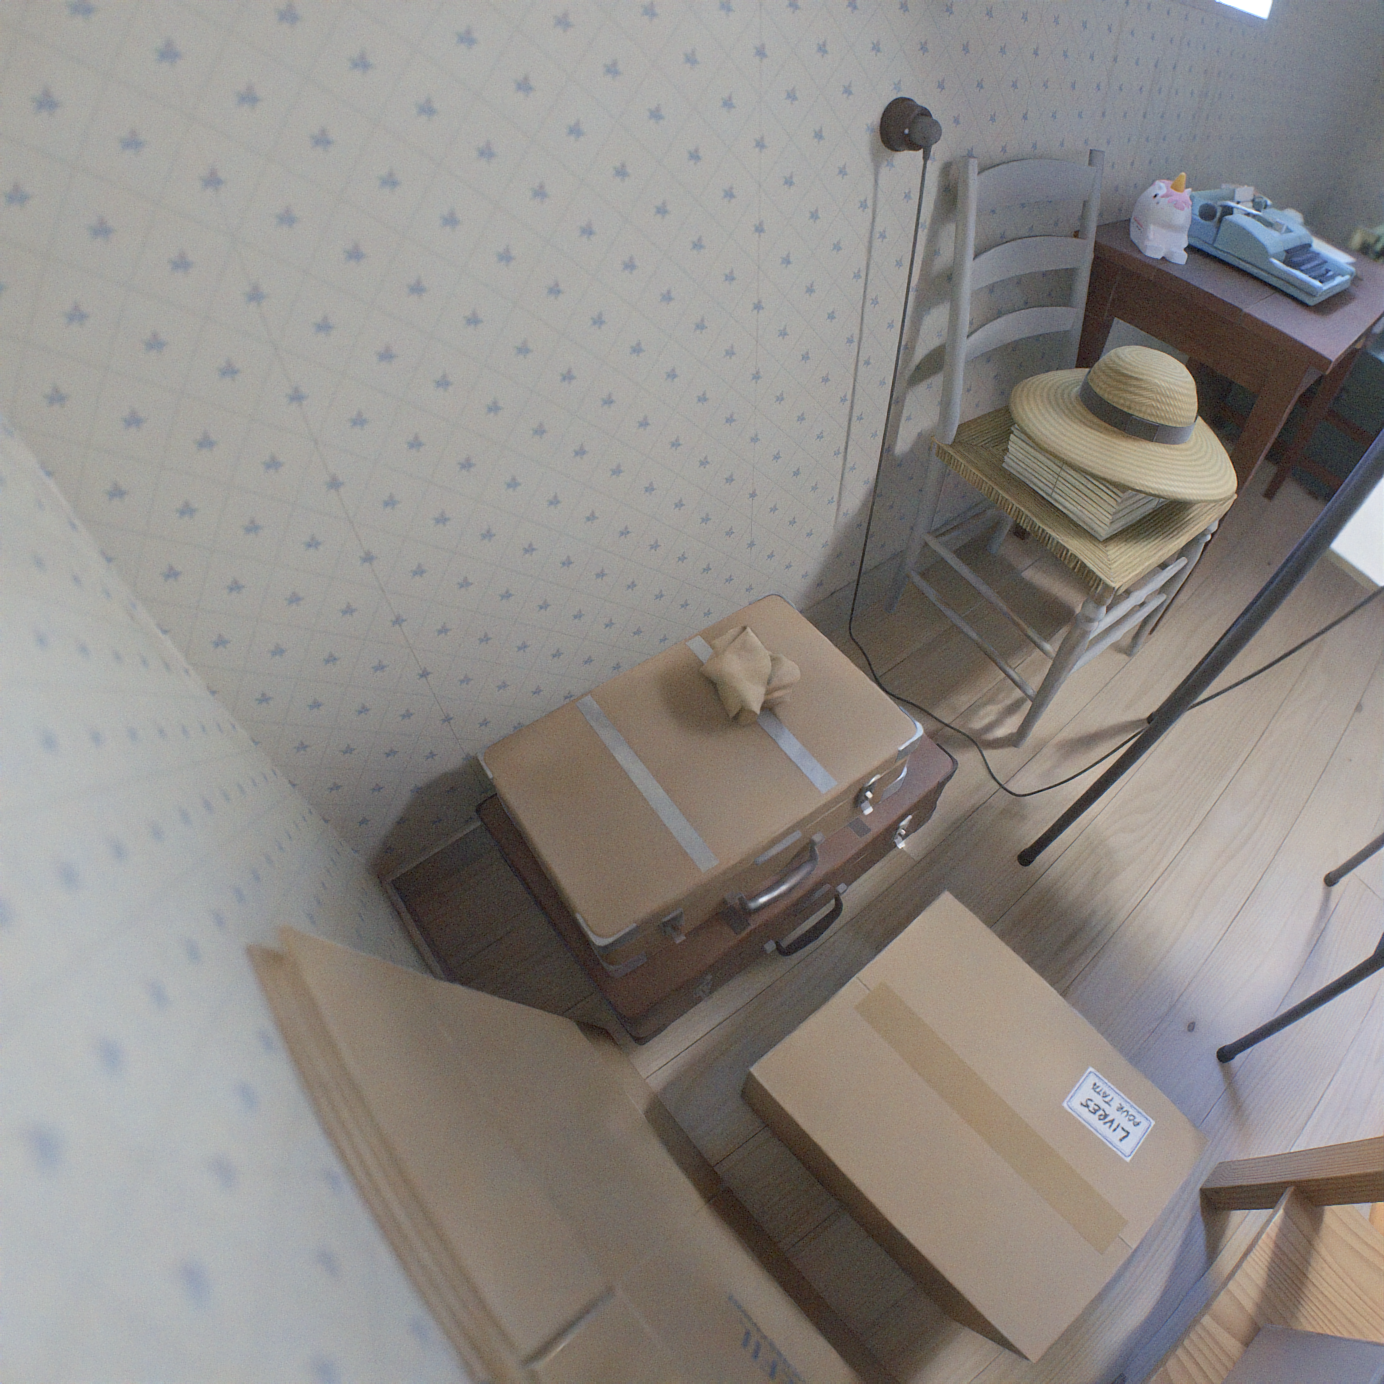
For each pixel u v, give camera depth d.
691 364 0.824
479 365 0.663
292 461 0.606
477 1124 0.446
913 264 0.852
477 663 0.940
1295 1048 0.918
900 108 0.697
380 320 0.570
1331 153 1.652
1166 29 0.839
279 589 0.682
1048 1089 0.696
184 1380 0.131
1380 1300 0.524
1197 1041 0.954
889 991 0.780
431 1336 0.272
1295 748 1.255
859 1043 0.748
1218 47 0.944
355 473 0.656
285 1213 0.248
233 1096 0.278
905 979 0.787
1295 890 1.080
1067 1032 0.731
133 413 0.481
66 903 0.241
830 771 0.920
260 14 0.342
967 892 1.146
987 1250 0.602
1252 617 0.667
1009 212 0.961
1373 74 1.471
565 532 0.886
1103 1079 0.694
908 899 1.147
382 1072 0.391
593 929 0.813
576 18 0.469
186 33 0.323
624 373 0.776
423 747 0.978
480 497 0.772
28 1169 0.137
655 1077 1.003
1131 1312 0.731
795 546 1.226
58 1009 0.196
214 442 0.545
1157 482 0.894
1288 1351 0.478
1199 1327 0.562
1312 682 1.350
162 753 0.462
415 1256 0.304
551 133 0.537
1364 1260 0.559
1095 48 0.796
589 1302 0.368
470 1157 0.401
